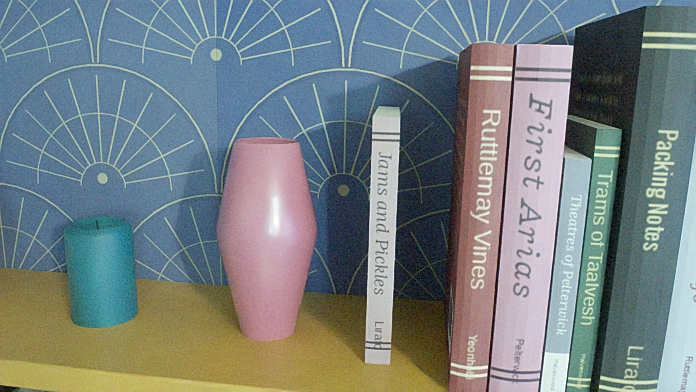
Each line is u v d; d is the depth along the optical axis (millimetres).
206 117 594
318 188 593
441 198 578
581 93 488
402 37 551
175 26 579
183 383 433
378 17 551
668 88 352
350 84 567
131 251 530
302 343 498
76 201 634
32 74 610
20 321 523
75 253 503
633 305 382
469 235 396
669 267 376
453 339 416
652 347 388
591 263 393
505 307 403
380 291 452
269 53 572
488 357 415
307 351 484
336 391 424
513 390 413
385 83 562
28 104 618
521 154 379
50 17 594
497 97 375
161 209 622
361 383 436
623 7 519
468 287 404
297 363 464
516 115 376
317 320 545
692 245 382
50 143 624
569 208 384
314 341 503
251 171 462
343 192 591
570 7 526
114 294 517
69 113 613
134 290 540
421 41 550
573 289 395
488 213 391
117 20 585
